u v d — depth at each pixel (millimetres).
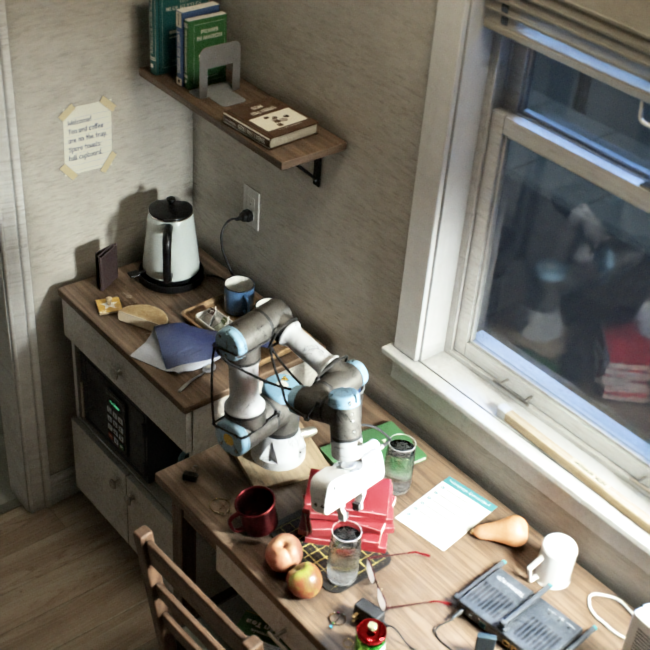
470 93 2425
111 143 3115
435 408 2801
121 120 3099
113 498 3419
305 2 2695
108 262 3183
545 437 2572
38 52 2841
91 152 3088
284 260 3128
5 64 2781
